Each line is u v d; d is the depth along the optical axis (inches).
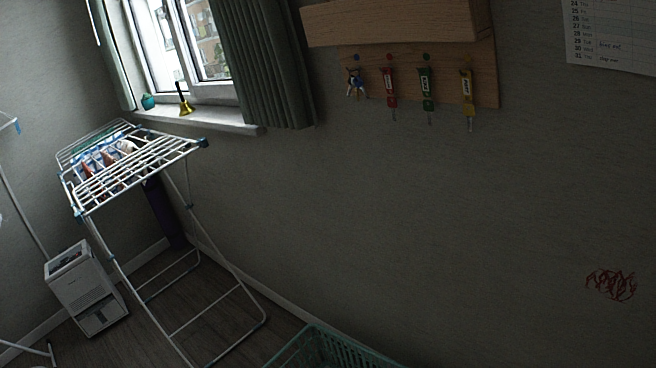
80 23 70.59
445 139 27.89
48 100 69.45
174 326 72.68
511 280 29.55
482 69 22.28
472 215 29.54
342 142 36.41
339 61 31.33
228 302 76.72
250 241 66.93
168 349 66.89
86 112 77.64
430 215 33.00
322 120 36.81
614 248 20.77
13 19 56.83
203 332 69.96
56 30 66.42
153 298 82.16
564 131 20.49
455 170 28.64
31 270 71.42
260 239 63.05
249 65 35.83
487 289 32.16
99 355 66.81
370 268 44.07
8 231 65.88
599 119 18.23
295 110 34.74
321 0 28.99
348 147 36.17
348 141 35.75
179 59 58.62
